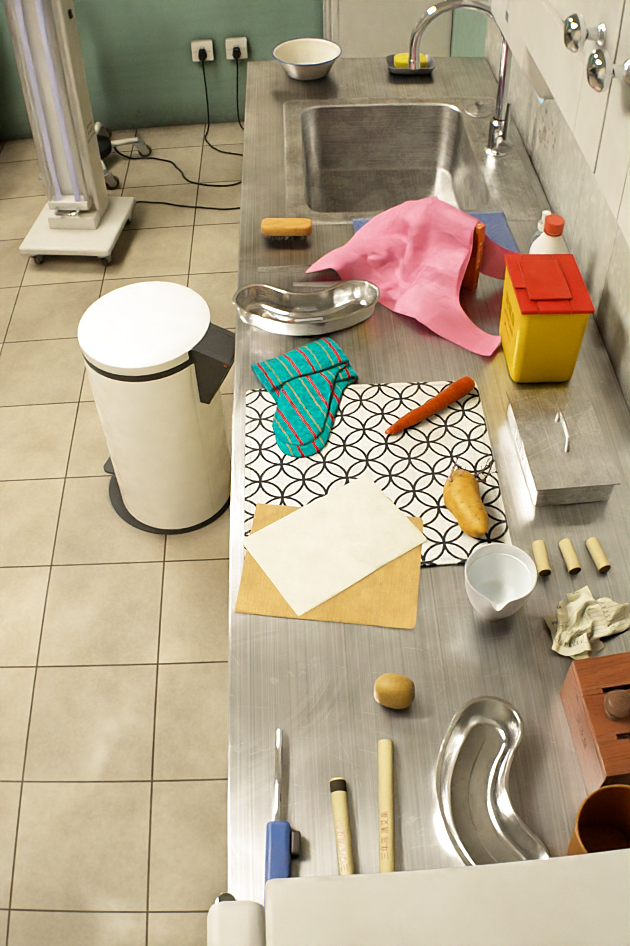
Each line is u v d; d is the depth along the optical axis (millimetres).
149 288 2123
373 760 1063
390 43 2789
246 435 1392
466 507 1245
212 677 2141
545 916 572
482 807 1022
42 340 2916
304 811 1022
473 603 1144
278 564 1237
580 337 1392
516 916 573
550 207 1808
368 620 1186
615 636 1167
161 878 1827
